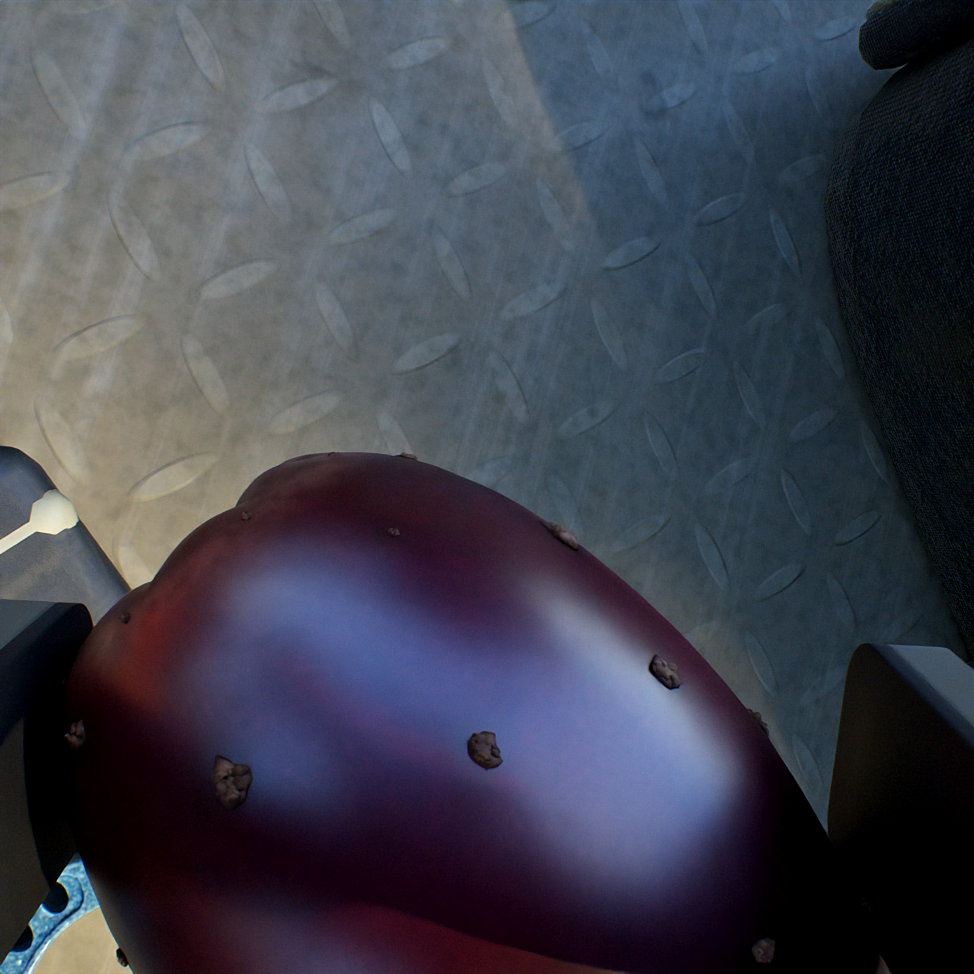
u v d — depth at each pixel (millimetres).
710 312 409
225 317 333
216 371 330
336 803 69
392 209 357
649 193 400
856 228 400
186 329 327
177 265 327
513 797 70
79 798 78
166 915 73
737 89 420
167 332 325
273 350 338
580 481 381
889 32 372
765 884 77
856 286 409
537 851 70
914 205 370
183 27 332
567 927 70
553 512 376
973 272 352
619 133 396
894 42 373
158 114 327
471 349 367
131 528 318
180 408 325
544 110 383
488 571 78
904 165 373
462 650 73
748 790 80
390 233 357
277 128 343
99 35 321
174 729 73
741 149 419
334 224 349
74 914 296
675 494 398
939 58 373
